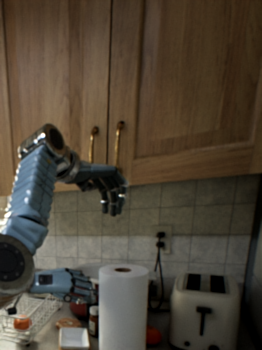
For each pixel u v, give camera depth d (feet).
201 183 3.481
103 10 2.676
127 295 2.441
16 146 3.460
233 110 2.427
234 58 2.347
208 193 3.474
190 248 3.717
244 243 3.441
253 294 3.270
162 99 2.633
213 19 2.348
